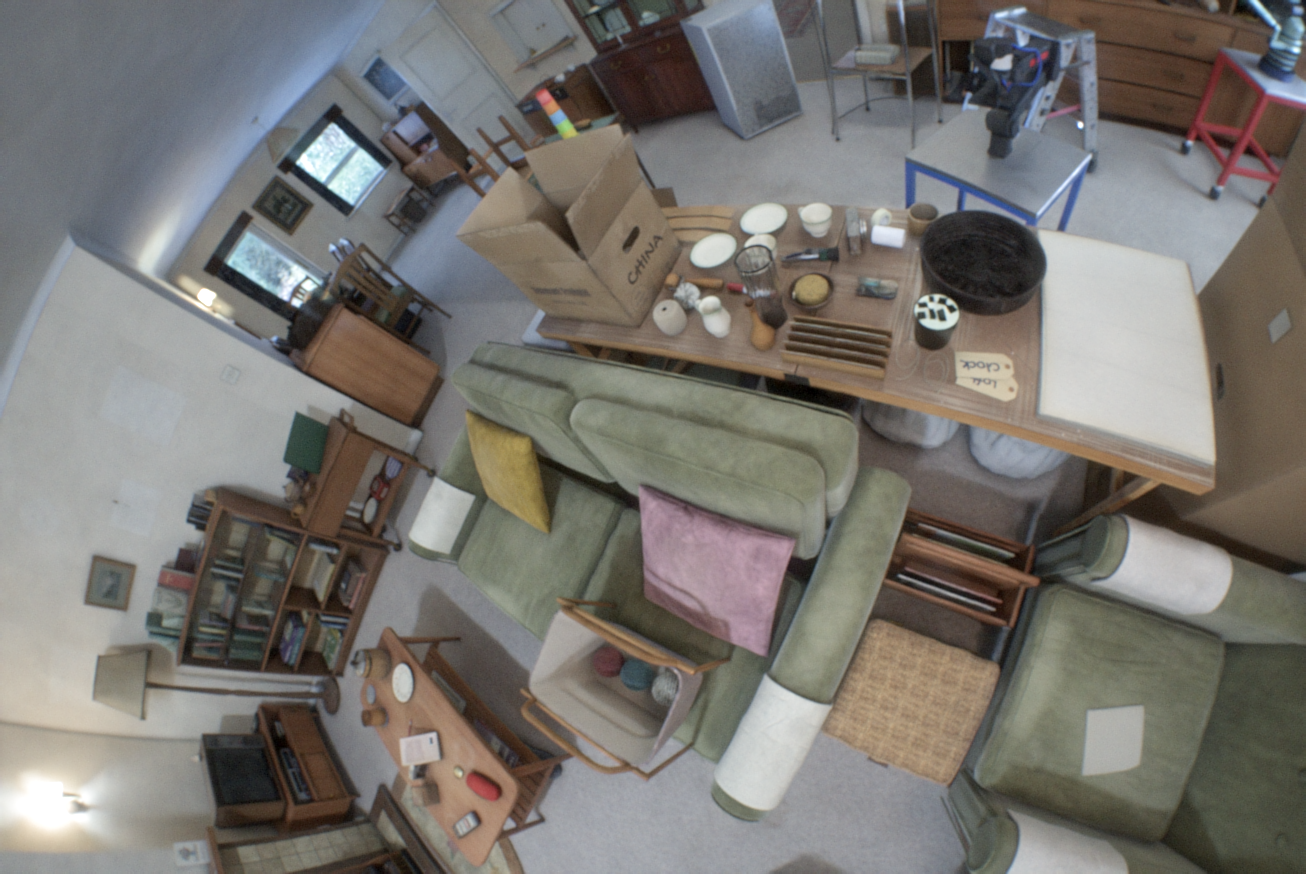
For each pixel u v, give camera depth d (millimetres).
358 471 2059
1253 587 306
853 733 831
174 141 1290
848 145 2004
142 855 657
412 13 2678
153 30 525
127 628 1292
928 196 1636
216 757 1393
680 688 735
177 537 1549
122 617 1270
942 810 837
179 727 1520
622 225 936
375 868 1316
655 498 918
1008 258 687
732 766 710
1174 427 414
